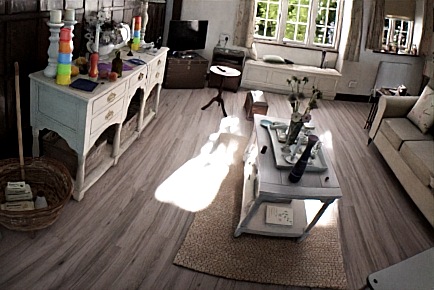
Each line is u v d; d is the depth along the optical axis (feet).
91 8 7.067
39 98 4.865
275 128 4.229
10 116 4.809
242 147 5.796
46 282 2.103
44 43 5.595
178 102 9.503
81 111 4.122
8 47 4.674
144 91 6.600
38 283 2.058
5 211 2.624
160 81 7.968
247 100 8.311
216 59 11.162
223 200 3.832
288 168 2.780
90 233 3.342
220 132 6.910
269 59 9.895
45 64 5.636
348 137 4.281
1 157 4.655
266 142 3.858
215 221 3.255
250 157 4.802
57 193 3.746
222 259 2.194
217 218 3.326
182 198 4.193
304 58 9.434
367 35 6.338
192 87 10.949
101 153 5.199
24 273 2.234
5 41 4.614
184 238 3.009
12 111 4.892
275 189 2.428
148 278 2.171
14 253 2.652
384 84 5.037
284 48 10.222
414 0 4.087
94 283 2.141
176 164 5.504
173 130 7.308
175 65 10.893
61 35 4.509
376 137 2.791
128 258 2.693
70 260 2.654
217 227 3.071
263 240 2.265
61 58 4.518
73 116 4.289
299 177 2.331
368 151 2.945
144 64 6.144
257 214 2.817
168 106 9.153
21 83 5.072
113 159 5.488
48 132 5.967
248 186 3.744
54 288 1.988
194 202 4.000
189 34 11.598
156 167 5.443
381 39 5.508
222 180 4.536
